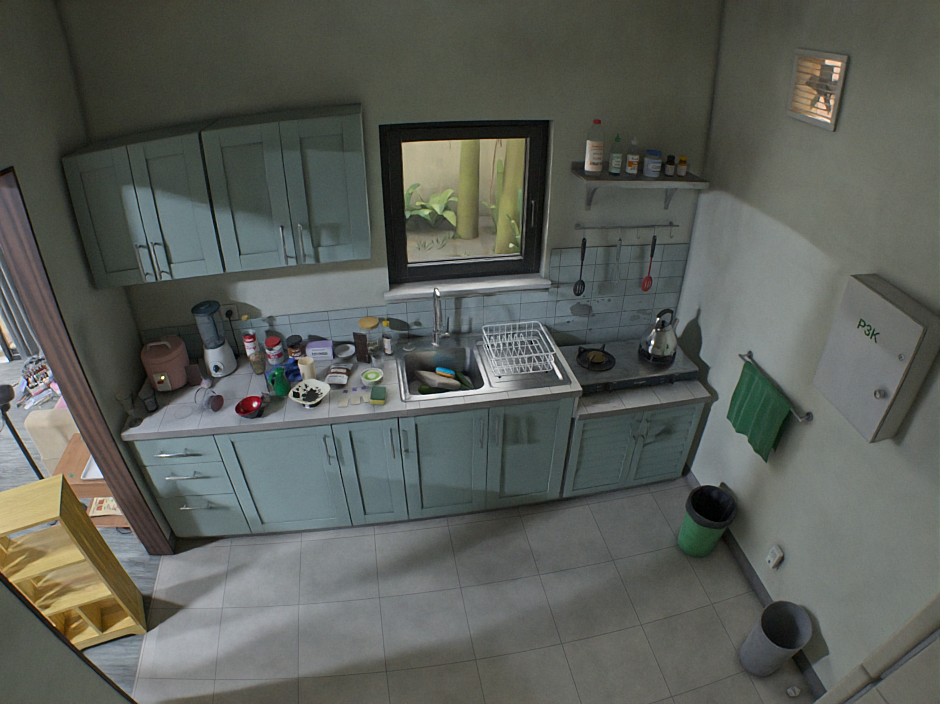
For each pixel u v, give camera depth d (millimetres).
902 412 1471
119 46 1786
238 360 2649
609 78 2271
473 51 2118
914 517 1443
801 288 1998
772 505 2270
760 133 2095
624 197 2617
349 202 2069
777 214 2085
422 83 2160
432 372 2744
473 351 2727
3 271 3572
